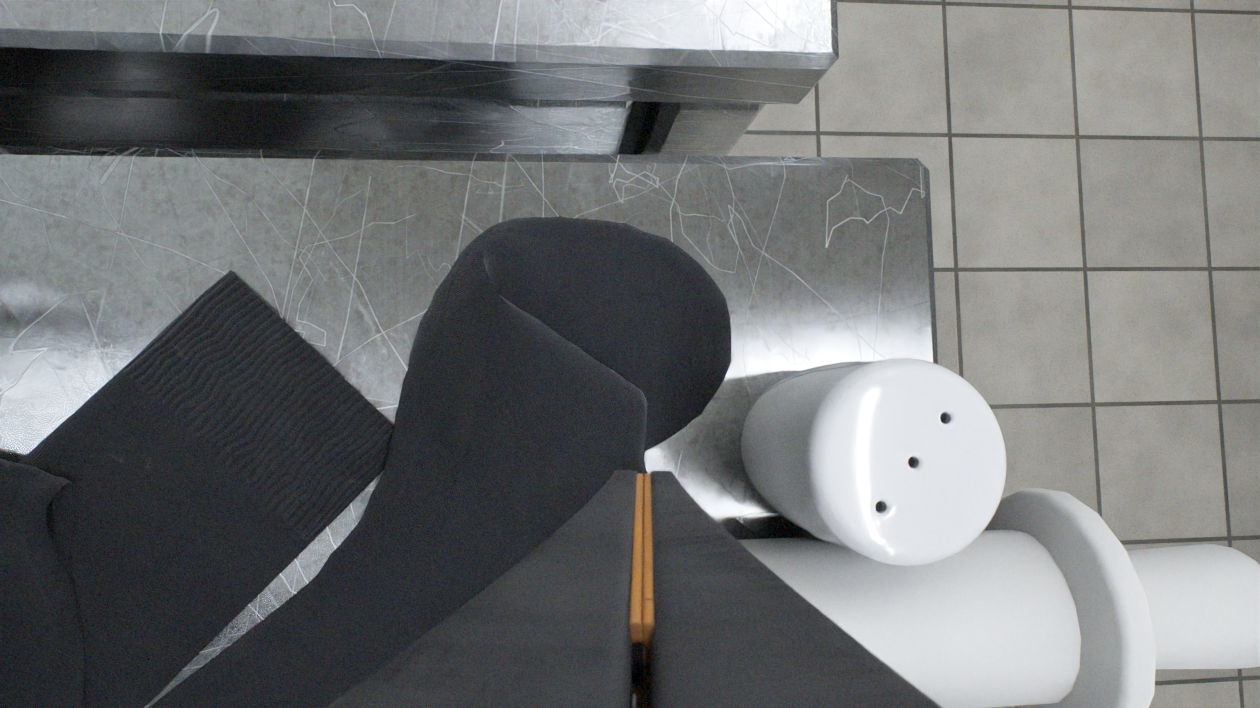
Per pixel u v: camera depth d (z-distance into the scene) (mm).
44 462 228
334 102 289
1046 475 1158
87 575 227
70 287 234
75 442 229
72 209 236
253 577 232
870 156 1165
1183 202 1212
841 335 258
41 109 291
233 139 327
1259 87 1240
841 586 209
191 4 244
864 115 1168
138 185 239
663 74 270
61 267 235
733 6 262
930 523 184
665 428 248
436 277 246
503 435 235
